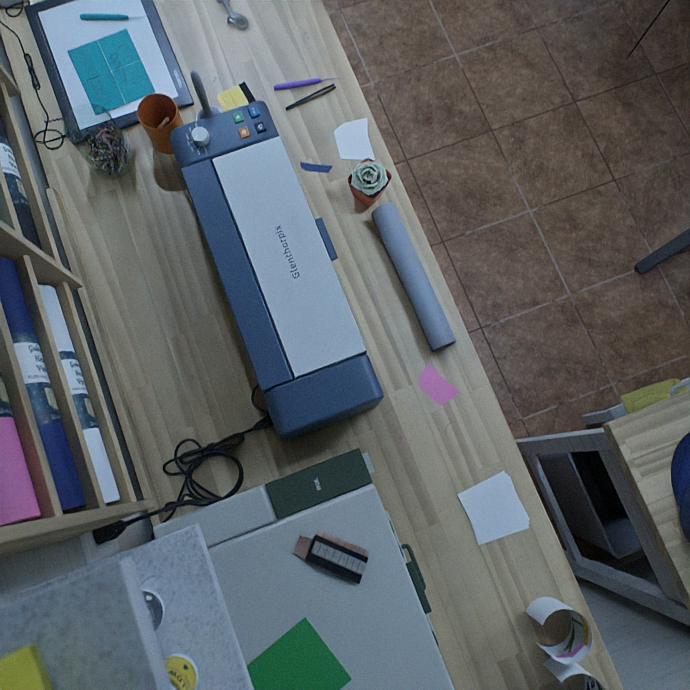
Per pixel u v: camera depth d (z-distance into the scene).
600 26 2.196
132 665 0.286
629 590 1.352
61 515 0.523
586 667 1.033
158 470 1.085
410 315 1.148
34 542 0.558
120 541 0.926
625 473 1.120
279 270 0.979
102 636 0.288
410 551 1.034
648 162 2.095
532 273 2.010
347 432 1.104
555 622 1.046
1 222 0.635
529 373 1.944
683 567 1.067
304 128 1.220
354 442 1.100
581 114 2.127
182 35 1.257
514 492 1.085
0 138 0.815
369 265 1.166
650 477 1.097
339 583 0.881
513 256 2.020
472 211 2.049
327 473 0.949
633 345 1.968
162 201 1.185
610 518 1.822
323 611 0.874
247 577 0.881
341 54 1.254
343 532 0.895
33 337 0.668
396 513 1.077
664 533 1.078
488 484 1.087
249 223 0.994
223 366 1.123
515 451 1.102
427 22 2.188
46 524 0.491
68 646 0.287
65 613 0.290
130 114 1.210
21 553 0.648
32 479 0.557
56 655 0.286
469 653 1.034
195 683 0.574
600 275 2.012
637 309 1.991
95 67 1.227
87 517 0.572
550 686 1.026
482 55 2.165
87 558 0.792
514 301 1.990
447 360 1.132
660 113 2.132
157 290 1.150
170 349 1.128
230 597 0.875
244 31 1.261
